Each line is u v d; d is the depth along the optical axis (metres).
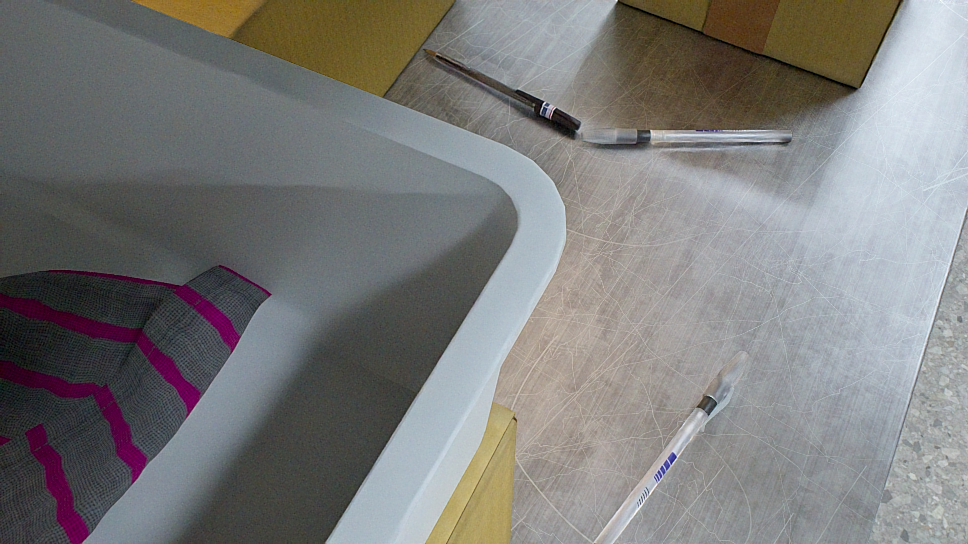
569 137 0.617
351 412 0.257
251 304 0.265
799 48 0.639
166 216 0.272
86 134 0.258
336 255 0.238
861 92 0.639
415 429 0.151
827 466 0.480
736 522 0.463
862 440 0.488
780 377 0.511
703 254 0.560
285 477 0.247
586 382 0.510
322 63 0.540
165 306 0.254
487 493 0.261
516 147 0.613
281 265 0.258
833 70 0.638
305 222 0.233
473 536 0.267
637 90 0.643
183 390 0.249
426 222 0.206
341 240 0.231
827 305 0.538
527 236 0.174
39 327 0.268
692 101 0.636
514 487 0.475
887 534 0.698
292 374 0.265
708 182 0.593
